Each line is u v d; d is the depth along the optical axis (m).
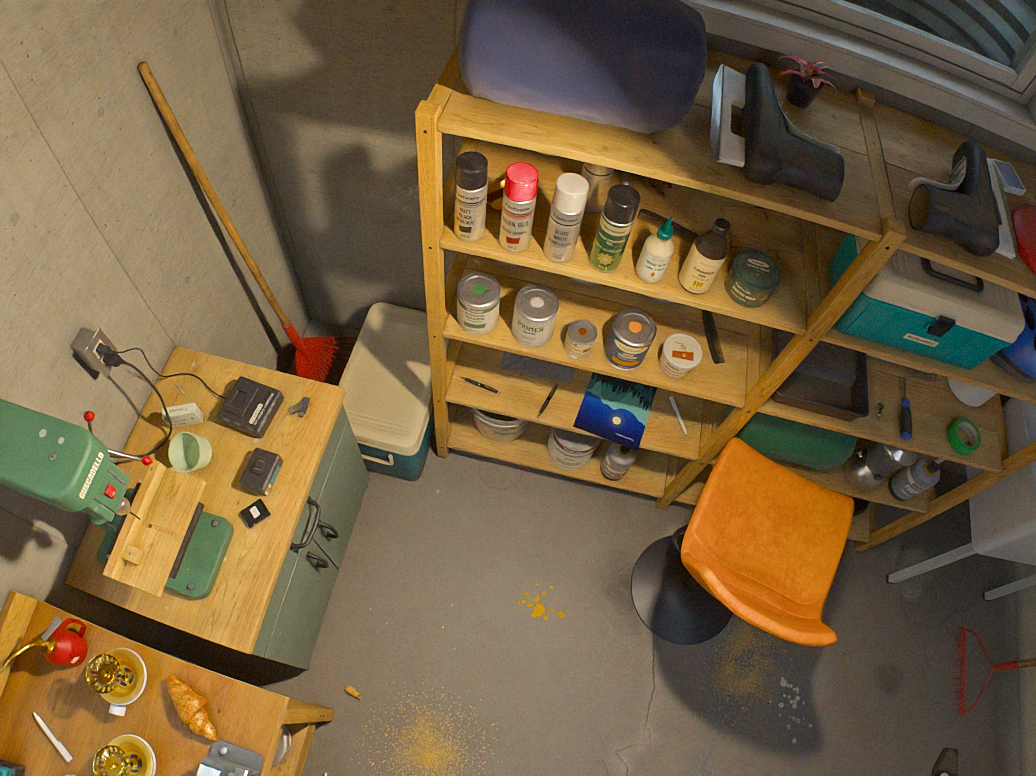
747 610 1.330
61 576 1.337
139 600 1.352
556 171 1.477
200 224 1.655
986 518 1.808
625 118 1.002
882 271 1.153
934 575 2.333
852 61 1.176
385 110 1.623
